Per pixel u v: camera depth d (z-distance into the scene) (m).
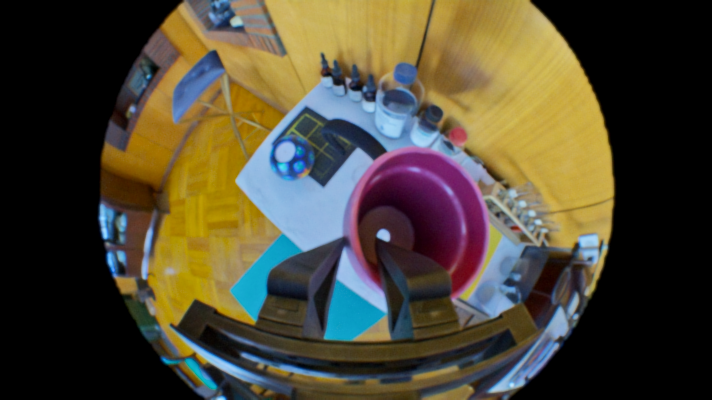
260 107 1.390
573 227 0.211
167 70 0.690
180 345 0.965
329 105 0.423
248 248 1.188
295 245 0.560
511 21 0.085
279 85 0.881
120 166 0.586
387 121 0.328
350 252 0.127
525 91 0.163
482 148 0.352
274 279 0.065
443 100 0.325
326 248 0.106
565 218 0.232
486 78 0.206
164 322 1.031
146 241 0.978
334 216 0.377
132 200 0.741
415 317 0.055
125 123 0.515
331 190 0.387
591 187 0.116
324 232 0.373
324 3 0.237
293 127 0.415
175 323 1.047
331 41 0.356
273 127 1.340
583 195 0.148
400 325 0.068
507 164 0.321
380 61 0.339
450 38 0.188
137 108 0.568
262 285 0.540
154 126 0.917
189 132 1.409
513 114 0.217
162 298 1.112
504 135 0.270
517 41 0.107
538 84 0.132
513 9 0.062
